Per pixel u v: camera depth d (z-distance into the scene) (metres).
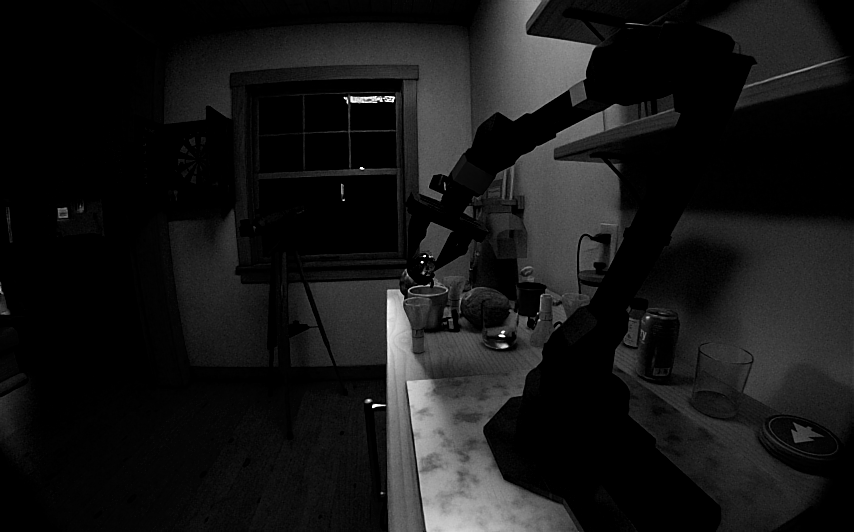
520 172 1.384
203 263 2.073
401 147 2.172
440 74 2.074
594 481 0.250
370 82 2.057
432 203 0.541
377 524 1.117
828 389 0.294
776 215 0.379
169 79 1.862
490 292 0.786
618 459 0.265
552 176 1.104
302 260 2.221
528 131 0.375
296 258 1.817
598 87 0.263
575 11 0.562
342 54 1.984
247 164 2.023
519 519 0.265
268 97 2.073
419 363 0.627
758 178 0.403
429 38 2.029
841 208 0.285
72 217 6.977
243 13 1.756
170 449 1.422
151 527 0.959
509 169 1.511
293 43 1.935
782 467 0.265
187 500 1.128
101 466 1.205
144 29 1.554
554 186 1.095
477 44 1.874
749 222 0.425
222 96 1.931
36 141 6.508
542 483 0.297
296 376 2.244
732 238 0.459
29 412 1.461
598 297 0.304
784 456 0.269
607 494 0.230
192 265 2.065
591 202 0.884
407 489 0.321
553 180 1.099
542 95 1.124
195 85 1.894
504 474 0.316
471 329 0.801
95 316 3.426
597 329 0.300
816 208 0.318
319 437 1.648
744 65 0.187
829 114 0.231
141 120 1.586
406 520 0.280
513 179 1.394
